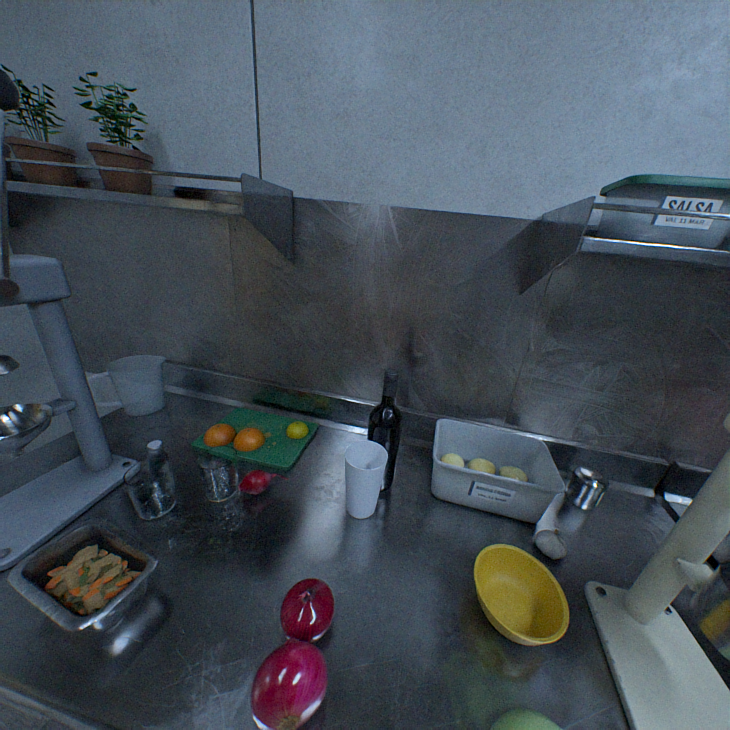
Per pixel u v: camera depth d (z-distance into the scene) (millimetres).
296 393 882
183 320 897
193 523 561
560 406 753
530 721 336
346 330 798
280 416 883
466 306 711
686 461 738
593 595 500
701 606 344
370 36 566
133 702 348
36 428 482
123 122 615
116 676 366
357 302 763
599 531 640
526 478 713
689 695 394
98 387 1089
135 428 790
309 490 661
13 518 518
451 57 553
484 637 443
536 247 611
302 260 752
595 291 643
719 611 323
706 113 511
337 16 565
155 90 679
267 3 580
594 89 529
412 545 566
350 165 653
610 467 762
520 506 621
